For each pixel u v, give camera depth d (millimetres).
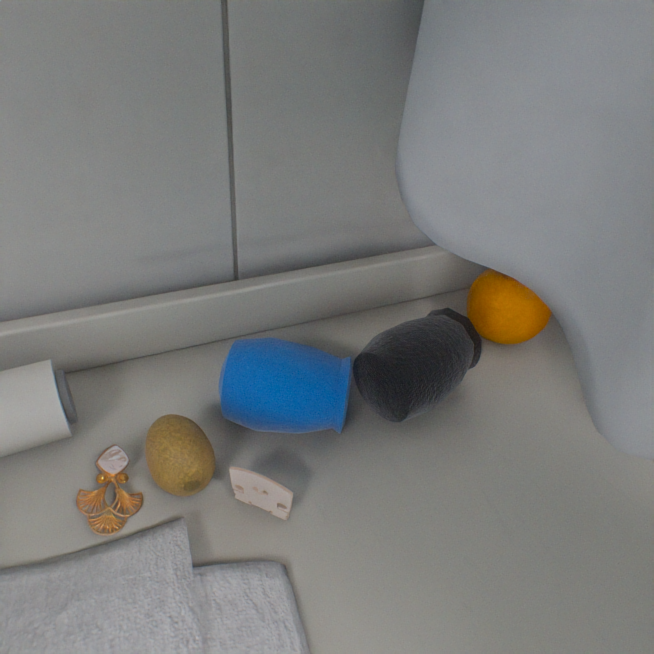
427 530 334
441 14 277
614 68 253
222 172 389
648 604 308
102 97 329
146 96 338
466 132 294
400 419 379
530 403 422
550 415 414
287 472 360
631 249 251
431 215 331
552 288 318
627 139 257
